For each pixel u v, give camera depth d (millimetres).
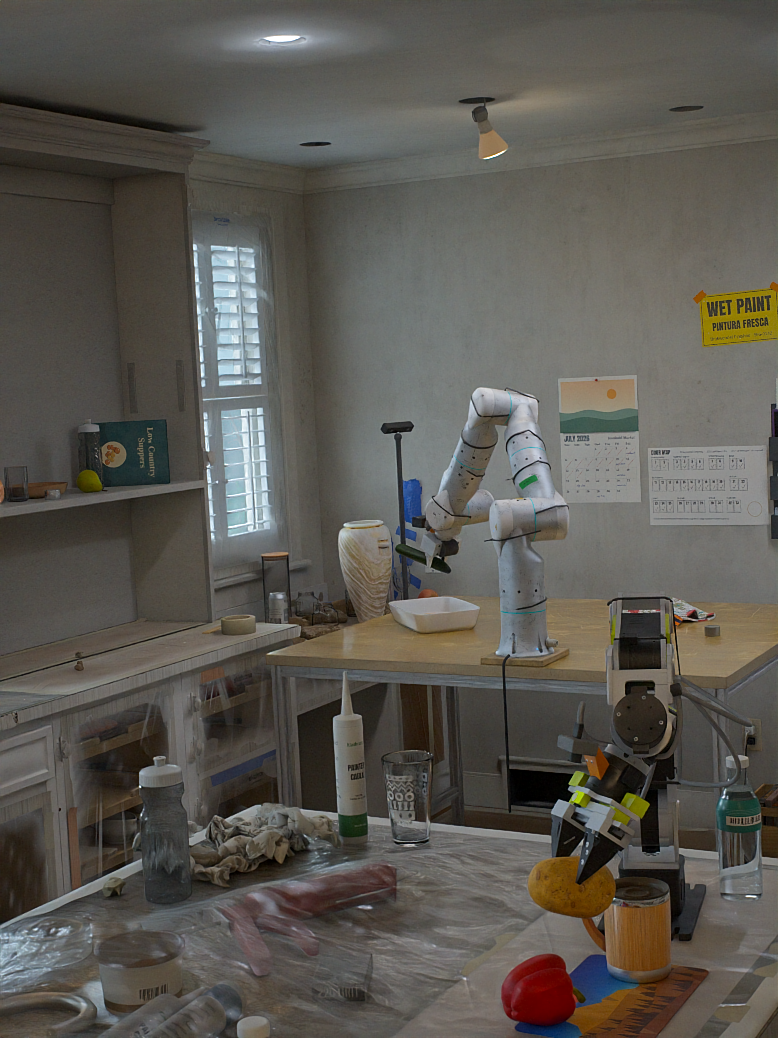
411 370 6103
